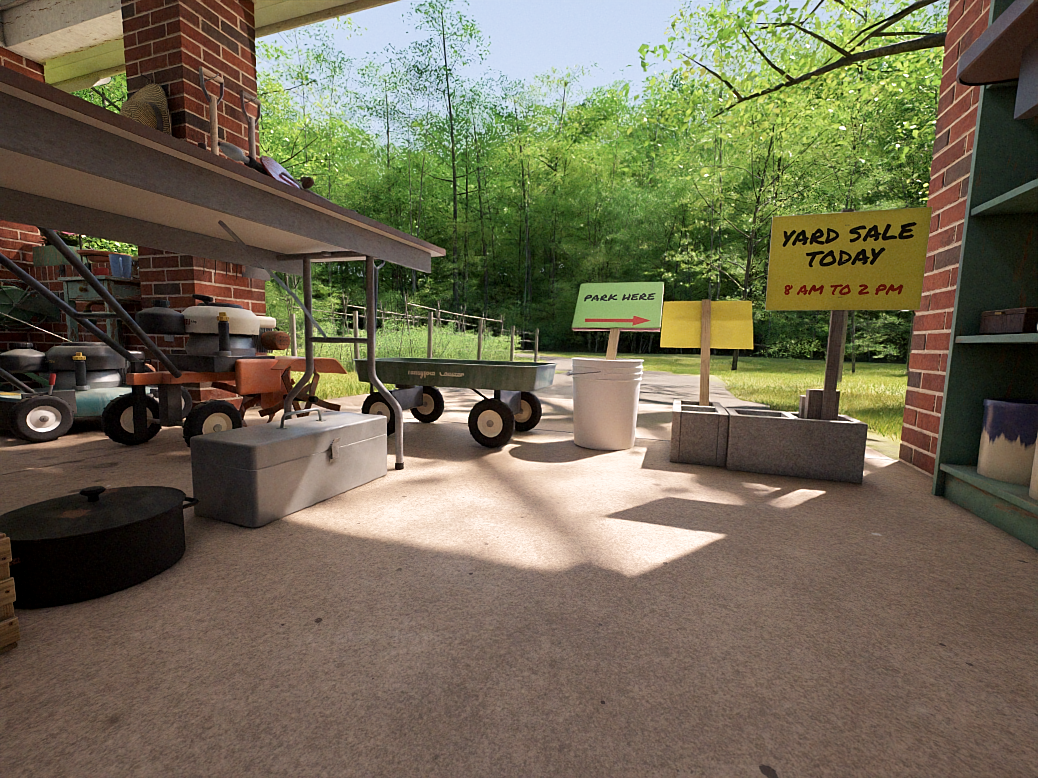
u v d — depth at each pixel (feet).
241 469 3.238
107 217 3.607
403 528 3.321
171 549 2.677
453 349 35.043
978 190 4.037
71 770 1.427
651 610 2.359
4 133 1.850
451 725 1.625
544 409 9.799
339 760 1.480
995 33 1.398
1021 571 2.871
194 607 2.298
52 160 1.996
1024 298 4.004
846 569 2.847
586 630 2.182
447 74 122.330
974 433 4.208
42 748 1.500
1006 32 1.374
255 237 4.417
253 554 2.873
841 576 2.757
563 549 3.038
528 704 1.727
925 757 1.538
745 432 5.002
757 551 3.072
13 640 1.946
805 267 4.715
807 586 2.632
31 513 2.420
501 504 3.858
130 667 1.874
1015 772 1.490
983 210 3.900
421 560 2.842
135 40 7.489
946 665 1.993
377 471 4.472
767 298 4.862
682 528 3.433
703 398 6.295
